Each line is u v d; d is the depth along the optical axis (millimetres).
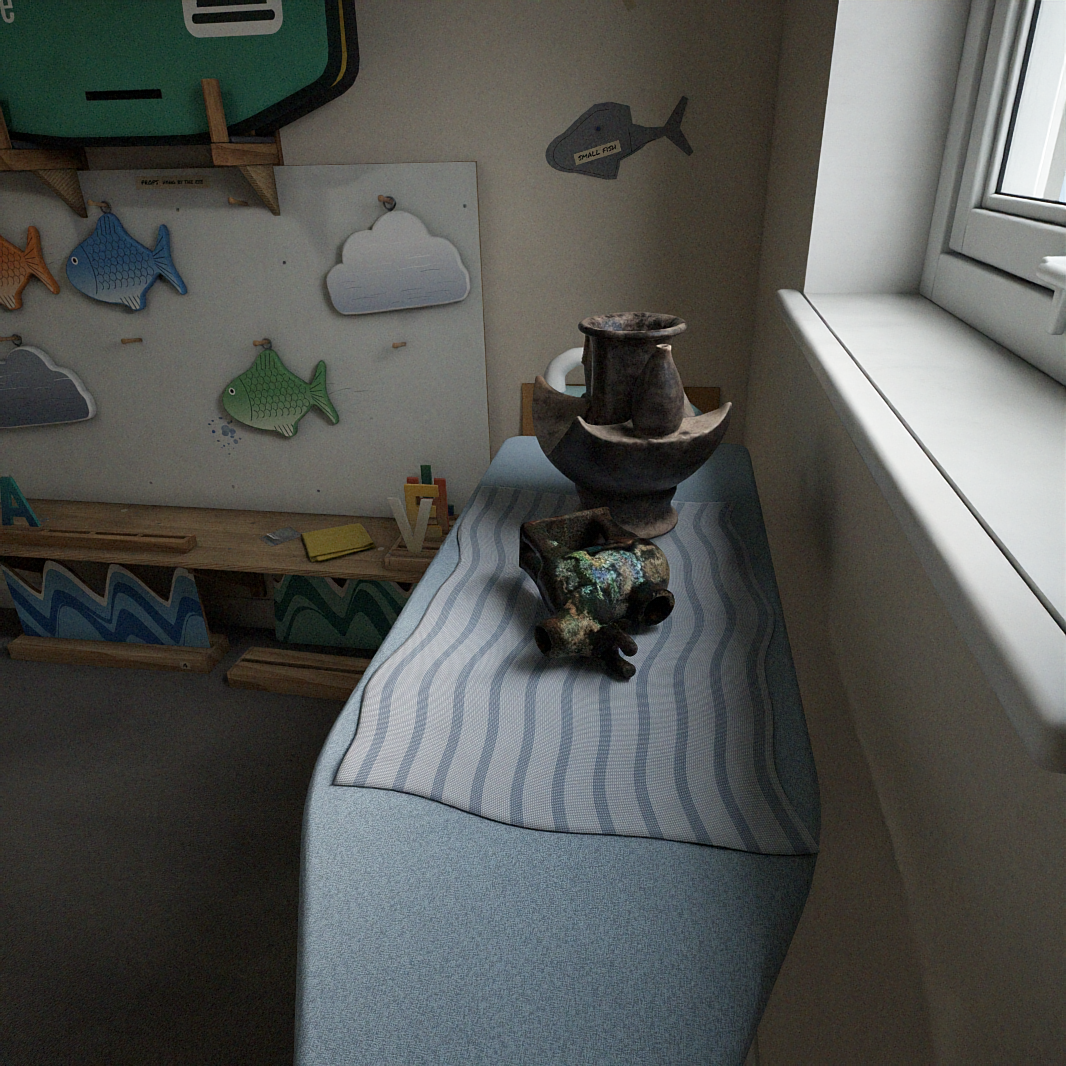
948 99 991
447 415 1986
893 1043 554
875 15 967
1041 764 298
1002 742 407
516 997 429
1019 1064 370
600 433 815
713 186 1691
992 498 470
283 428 2051
